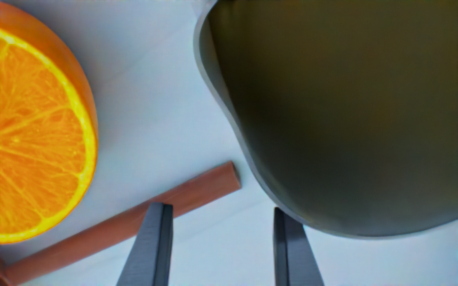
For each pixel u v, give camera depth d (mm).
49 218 252
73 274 306
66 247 281
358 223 168
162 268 156
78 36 254
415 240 296
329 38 213
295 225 167
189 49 256
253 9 215
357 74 203
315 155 179
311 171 174
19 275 284
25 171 242
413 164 182
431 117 189
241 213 290
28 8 249
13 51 220
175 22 252
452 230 294
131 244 298
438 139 184
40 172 242
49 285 310
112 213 291
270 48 204
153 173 281
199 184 274
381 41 209
